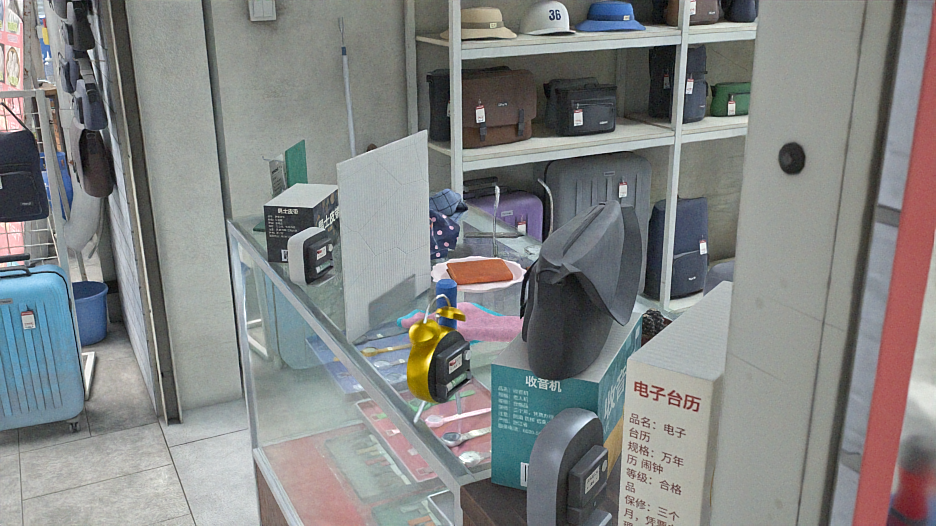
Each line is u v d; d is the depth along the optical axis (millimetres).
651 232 3799
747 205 397
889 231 308
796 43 358
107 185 3102
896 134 300
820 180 358
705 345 718
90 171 3066
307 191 1791
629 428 713
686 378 671
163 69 2812
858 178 342
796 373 387
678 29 3353
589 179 3437
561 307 891
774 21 367
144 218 2887
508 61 3514
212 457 2884
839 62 341
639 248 1067
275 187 1942
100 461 2870
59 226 3123
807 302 375
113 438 3004
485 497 988
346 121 3289
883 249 311
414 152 1465
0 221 2988
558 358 907
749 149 391
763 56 375
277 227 1709
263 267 1766
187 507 2629
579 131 3377
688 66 3532
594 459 872
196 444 2961
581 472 851
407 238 1483
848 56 337
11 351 2861
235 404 3218
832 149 350
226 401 3240
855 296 354
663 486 710
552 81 3505
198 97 2884
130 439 2997
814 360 376
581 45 3160
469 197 3354
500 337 1363
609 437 1000
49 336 2892
